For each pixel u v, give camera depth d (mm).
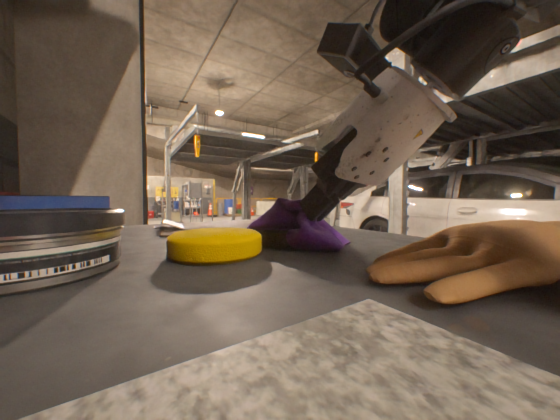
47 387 77
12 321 119
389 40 243
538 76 2116
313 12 5572
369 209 3854
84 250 177
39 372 84
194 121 11946
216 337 105
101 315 125
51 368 86
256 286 167
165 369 81
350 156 220
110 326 114
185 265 221
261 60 7486
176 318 122
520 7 164
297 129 14627
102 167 593
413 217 3248
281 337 99
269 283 173
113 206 607
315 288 163
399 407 66
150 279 182
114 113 603
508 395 70
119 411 65
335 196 292
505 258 165
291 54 7178
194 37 6423
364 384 74
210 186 14218
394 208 3089
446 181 3272
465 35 181
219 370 80
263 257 252
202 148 6300
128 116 619
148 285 169
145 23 5913
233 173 16540
